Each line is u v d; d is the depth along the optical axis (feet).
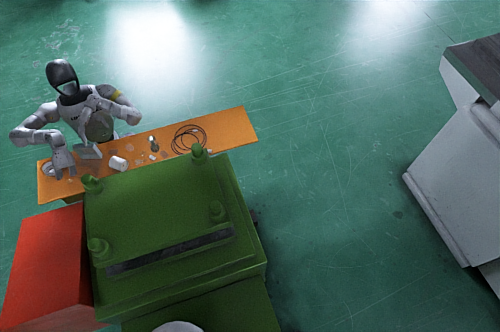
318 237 7.633
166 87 10.017
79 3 12.193
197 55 10.723
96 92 5.044
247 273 5.001
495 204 6.018
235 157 8.740
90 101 4.687
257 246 4.885
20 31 11.398
